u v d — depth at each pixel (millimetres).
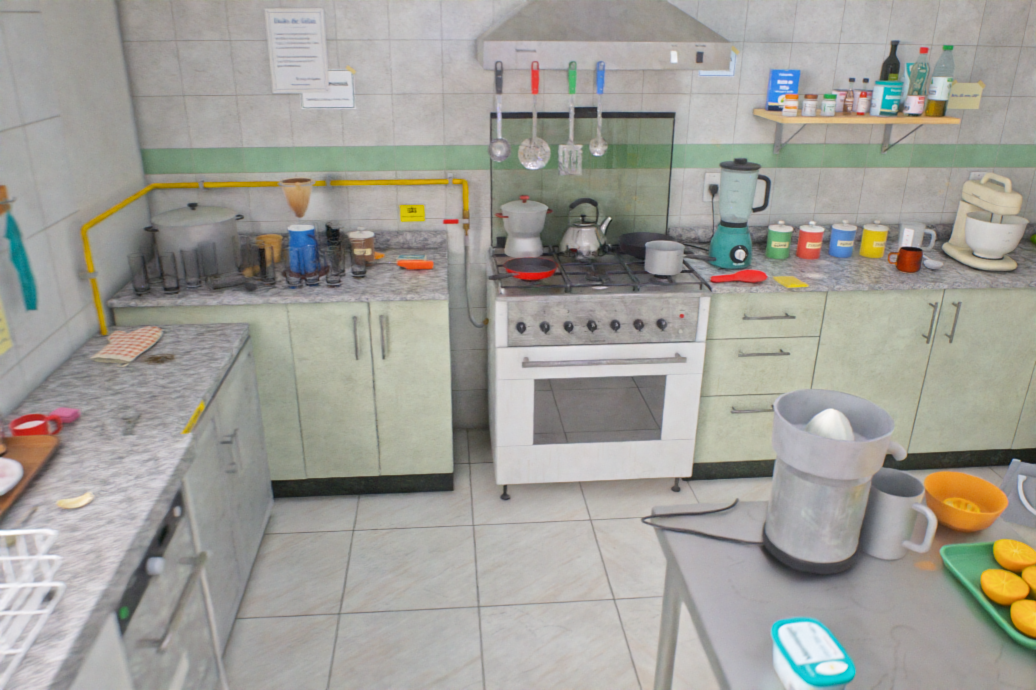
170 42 2934
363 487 3151
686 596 1372
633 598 2606
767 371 3035
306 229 2965
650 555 2816
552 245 3281
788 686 1151
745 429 3129
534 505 3102
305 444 2987
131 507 1514
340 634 2444
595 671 2311
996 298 2998
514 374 2879
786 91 3095
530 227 3030
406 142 3152
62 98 2445
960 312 3008
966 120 3310
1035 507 2951
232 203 3186
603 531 2947
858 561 1439
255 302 2718
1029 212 3498
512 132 3172
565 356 2869
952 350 3071
